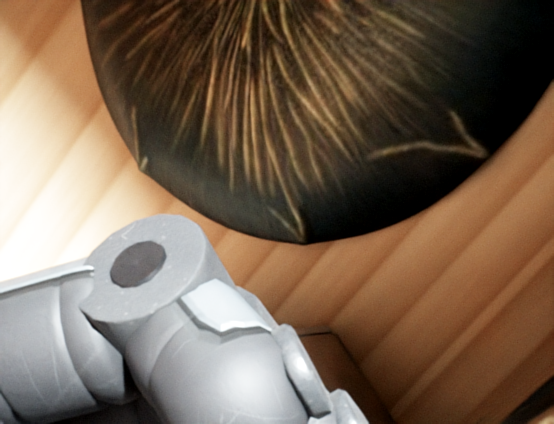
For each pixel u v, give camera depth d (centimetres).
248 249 25.4
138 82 25.5
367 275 23.7
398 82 21.9
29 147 29.1
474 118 21.7
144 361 12.2
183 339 11.9
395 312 23.4
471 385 22.4
